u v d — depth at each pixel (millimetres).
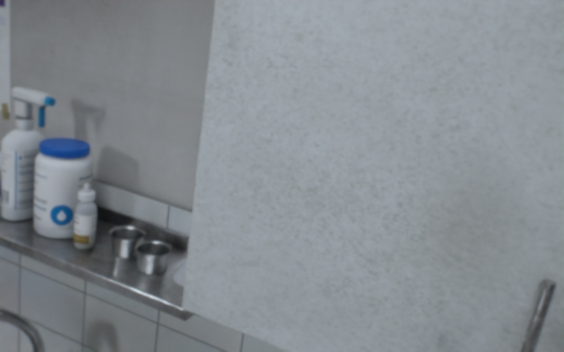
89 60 1147
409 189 601
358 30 587
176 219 1129
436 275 609
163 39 1064
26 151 1104
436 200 592
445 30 552
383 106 593
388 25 573
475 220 579
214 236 718
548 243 555
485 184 568
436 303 616
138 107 1122
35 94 1076
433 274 610
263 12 626
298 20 611
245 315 725
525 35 524
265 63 638
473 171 570
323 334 683
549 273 561
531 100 534
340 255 651
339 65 603
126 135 1149
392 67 581
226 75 662
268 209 677
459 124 566
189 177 1107
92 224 1056
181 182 1118
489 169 563
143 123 1125
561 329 567
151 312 1210
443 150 578
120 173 1177
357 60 594
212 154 693
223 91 668
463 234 588
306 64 618
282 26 620
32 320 1376
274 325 710
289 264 682
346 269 652
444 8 548
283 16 617
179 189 1123
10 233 1085
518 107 540
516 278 575
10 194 1117
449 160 577
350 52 595
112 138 1166
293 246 674
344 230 642
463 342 613
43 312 1353
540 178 545
